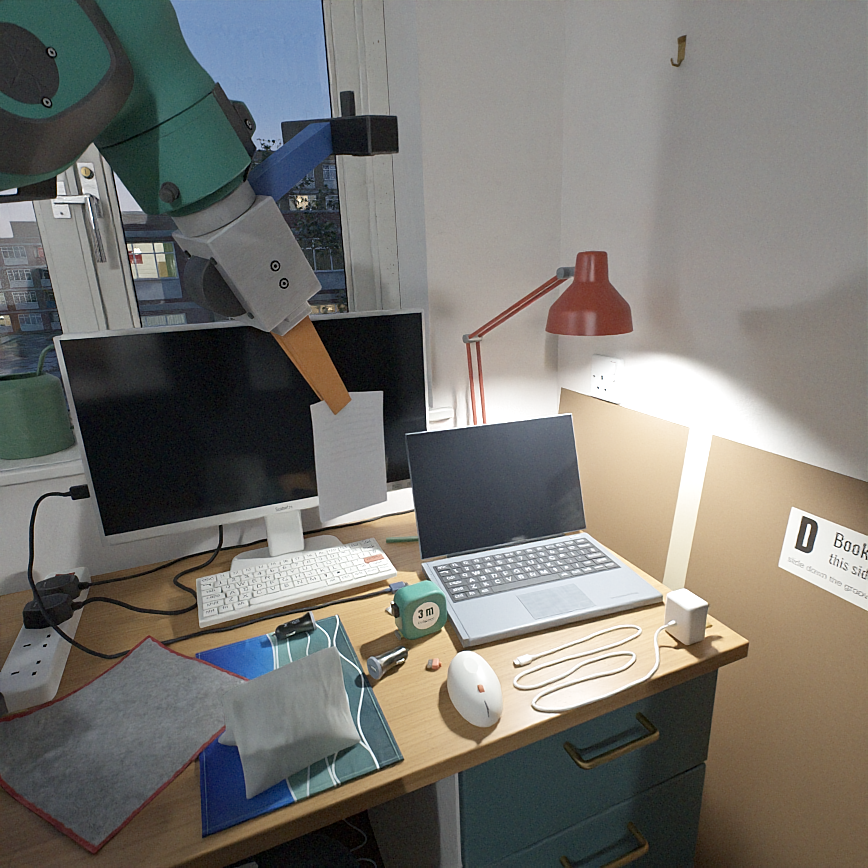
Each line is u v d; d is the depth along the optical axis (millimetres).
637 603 813
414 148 1056
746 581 848
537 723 625
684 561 955
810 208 705
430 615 769
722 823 908
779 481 792
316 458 553
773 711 817
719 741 906
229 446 869
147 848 506
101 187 1003
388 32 1088
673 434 965
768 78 729
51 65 274
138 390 801
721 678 897
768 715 824
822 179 687
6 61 260
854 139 648
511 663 718
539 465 997
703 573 920
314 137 439
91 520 969
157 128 341
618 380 1068
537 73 1073
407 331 933
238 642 776
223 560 1004
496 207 1109
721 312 847
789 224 732
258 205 407
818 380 728
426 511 940
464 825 654
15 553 937
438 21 982
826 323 708
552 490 1001
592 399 1157
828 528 733
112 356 777
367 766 576
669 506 980
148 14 318
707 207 842
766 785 833
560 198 1158
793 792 794
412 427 981
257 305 430
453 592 848
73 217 987
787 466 780
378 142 424
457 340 1149
